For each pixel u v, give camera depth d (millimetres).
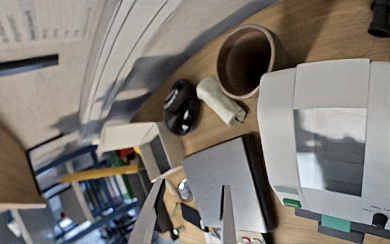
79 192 662
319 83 152
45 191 803
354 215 237
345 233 304
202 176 457
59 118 309
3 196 128
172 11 150
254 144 360
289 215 433
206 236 697
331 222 275
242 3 213
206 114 401
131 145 521
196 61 326
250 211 427
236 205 442
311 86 157
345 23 173
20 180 224
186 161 462
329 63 140
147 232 120
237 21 278
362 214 226
